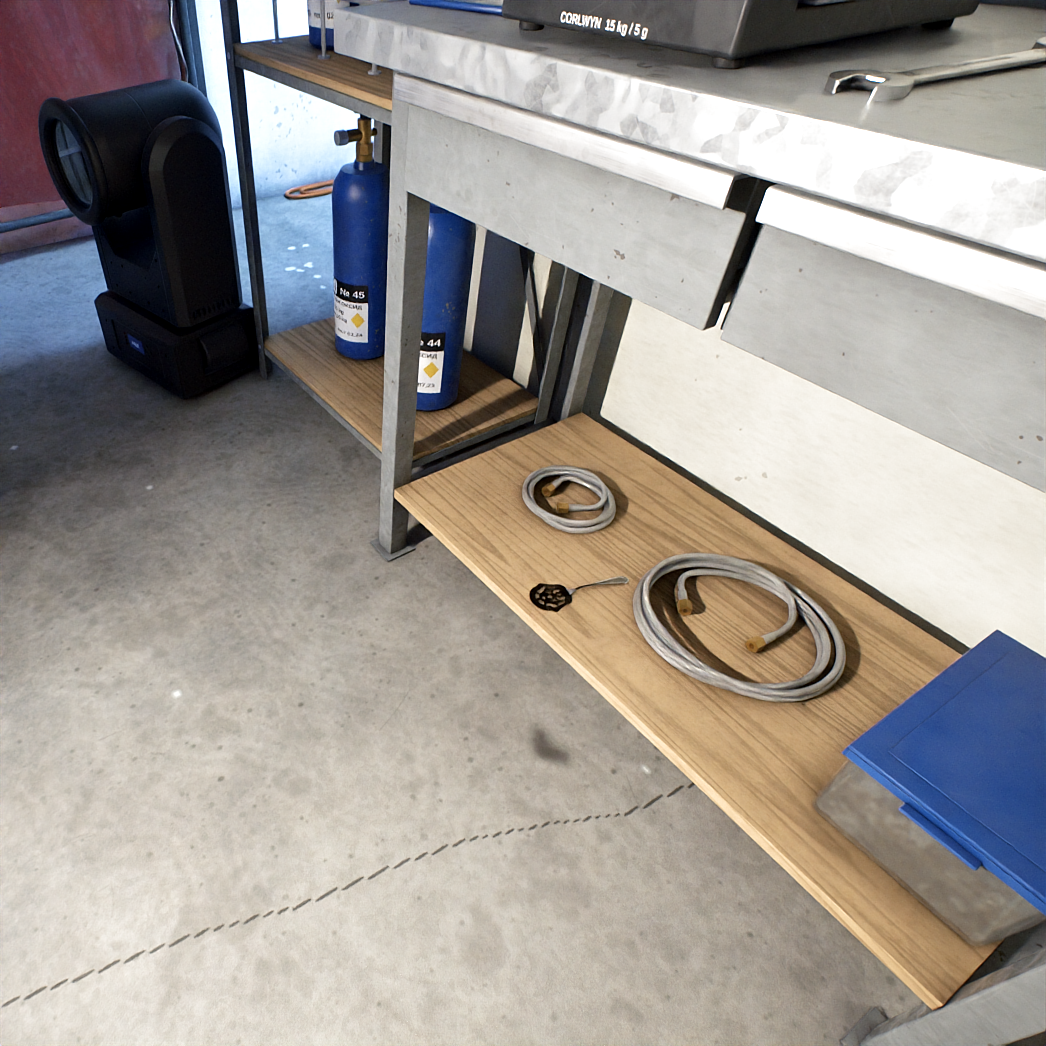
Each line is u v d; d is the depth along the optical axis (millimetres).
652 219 590
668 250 589
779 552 1079
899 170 404
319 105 2648
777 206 481
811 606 983
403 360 1037
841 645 927
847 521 1061
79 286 2196
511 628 1191
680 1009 794
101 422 1656
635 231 608
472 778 998
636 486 1198
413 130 801
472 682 1114
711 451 1217
